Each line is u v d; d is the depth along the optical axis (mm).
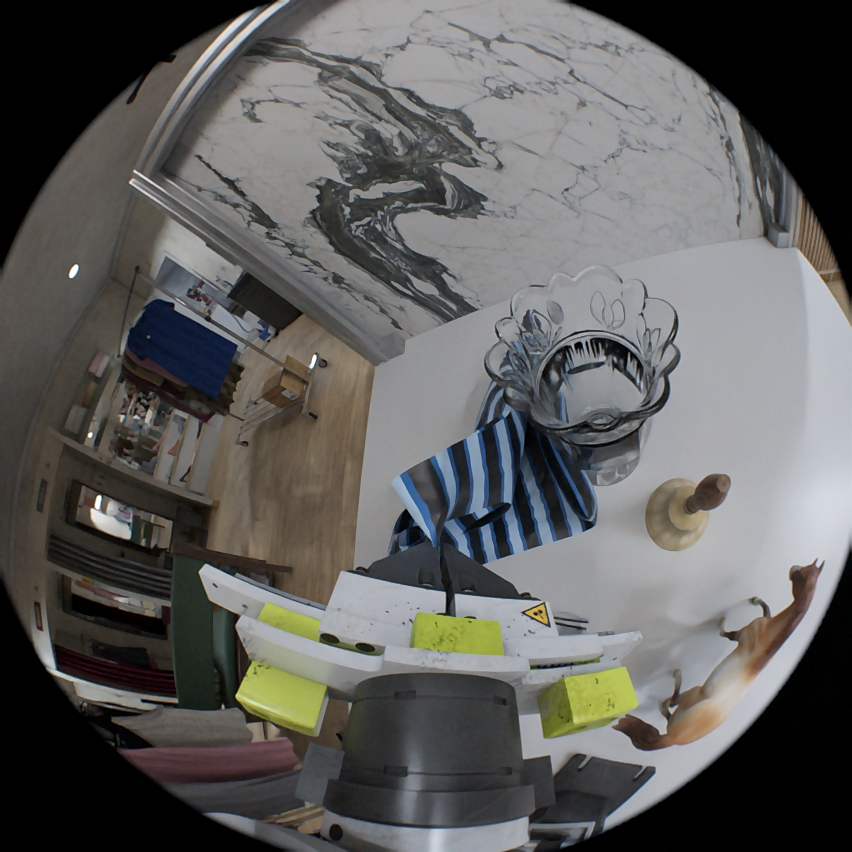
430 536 163
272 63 123
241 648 1211
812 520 100
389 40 121
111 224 1529
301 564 1678
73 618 1181
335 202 342
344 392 2084
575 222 342
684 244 308
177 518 2934
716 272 269
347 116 222
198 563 1216
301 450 2135
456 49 133
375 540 466
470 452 205
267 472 2344
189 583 1127
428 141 260
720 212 217
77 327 2026
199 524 3000
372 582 106
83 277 1582
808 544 94
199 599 1139
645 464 284
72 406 1896
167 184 231
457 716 52
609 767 118
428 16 86
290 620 87
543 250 400
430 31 108
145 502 2812
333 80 169
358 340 569
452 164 290
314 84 170
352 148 266
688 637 169
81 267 1406
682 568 211
